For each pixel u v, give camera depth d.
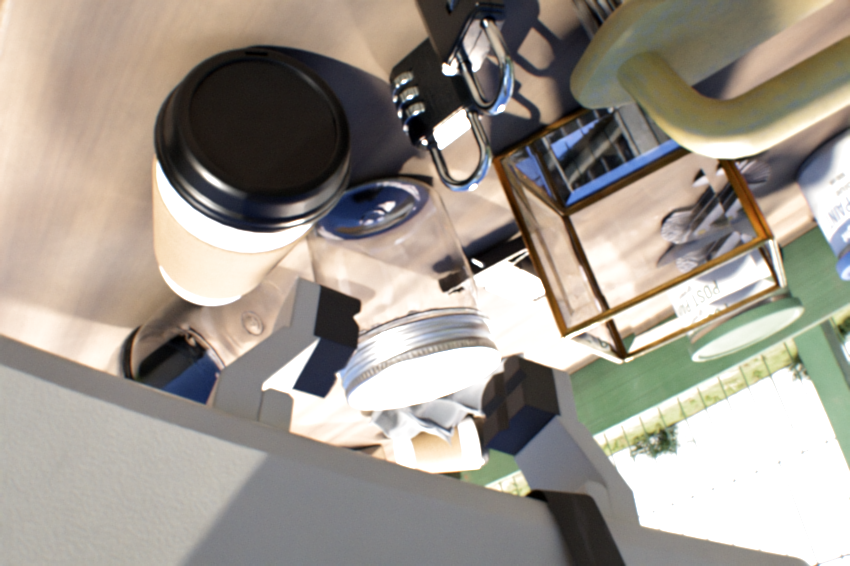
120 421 0.097
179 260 0.255
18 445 0.086
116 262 0.332
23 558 0.077
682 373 0.724
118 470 0.091
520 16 0.262
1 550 0.076
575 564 0.114
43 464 0.086
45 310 0.351
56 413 0.092
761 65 0.340
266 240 0.231
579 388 0.830
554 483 0.158
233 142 0.216
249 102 0.223
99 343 0.405
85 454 0.090
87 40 0.209
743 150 0.229
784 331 0.638
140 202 0.296
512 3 0.254
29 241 0.293
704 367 0.704
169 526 0.090
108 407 0.097
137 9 0.205
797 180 0.488
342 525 0.103
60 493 0.085
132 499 0.090
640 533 0.131
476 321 0.313
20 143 0.238
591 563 0.116
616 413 0.787
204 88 0.217
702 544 0.136
